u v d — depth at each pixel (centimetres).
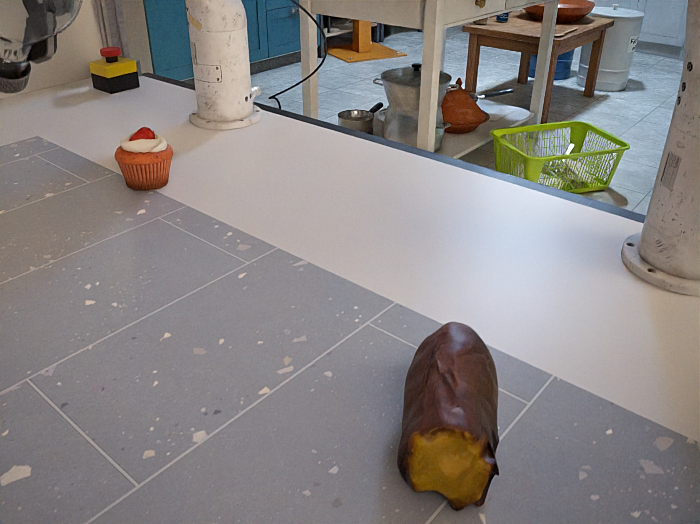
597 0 483.8
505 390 50.0
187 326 57.2
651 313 59.4
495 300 61.3
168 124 106.4
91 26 129.8
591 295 62.1
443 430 39.1
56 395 49.2
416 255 68.7
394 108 247.6
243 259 67.5
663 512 39.9
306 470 43.1
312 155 94.0
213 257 67.8
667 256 63.0
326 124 107.2
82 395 49.2
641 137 313.0
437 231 73.5
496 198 81.3
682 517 39.5
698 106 55.9
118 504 40.4
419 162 91.8
